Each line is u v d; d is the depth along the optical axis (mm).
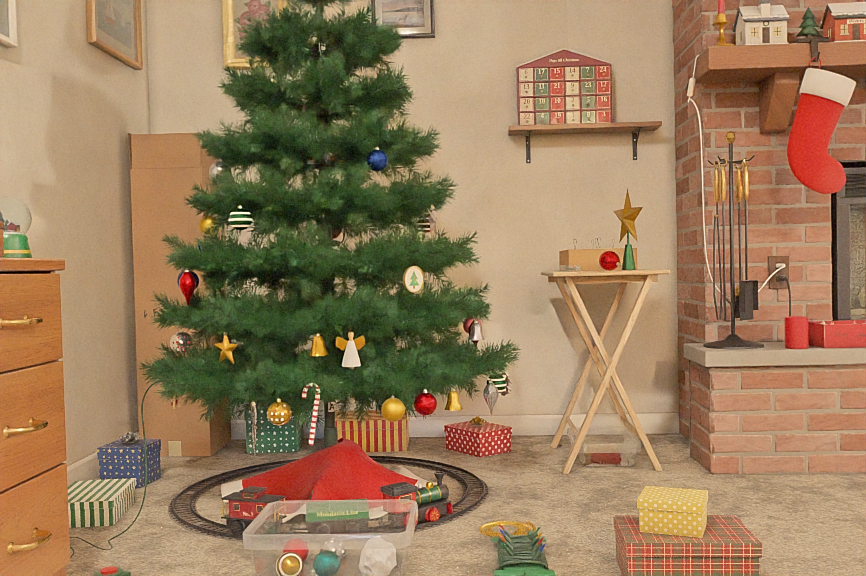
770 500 2398
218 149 2465
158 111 3434
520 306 3392
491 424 3166
